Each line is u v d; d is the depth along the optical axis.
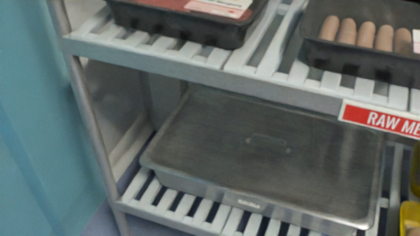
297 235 0.892
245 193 0.842
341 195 0.852
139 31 0.634
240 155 0.926
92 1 0.962
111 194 0.932
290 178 0.882
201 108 1.039
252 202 0.881
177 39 0.632
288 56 1.084
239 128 0.990
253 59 1.128
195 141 0.954
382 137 0.973
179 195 1.238
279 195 0.848
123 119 1.267
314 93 0.549
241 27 0.562
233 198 0.896
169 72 0.610
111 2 0.593
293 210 0.844
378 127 0.545
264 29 0.653
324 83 0.549
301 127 0.998
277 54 0.597
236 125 0.997
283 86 0.558
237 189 0.849
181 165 0.900
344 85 1.088
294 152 0.937
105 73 1.101
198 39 0.600
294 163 0.913
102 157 0.842
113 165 1.266
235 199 0.897
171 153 0.925
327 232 0.875
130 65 0.627
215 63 0.576
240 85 0.582
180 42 1.092
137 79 1.287
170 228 1.154
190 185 0.916
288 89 0.559
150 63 0.610
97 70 1.061
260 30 0.645
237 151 0.935
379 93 1.069
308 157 0.927
